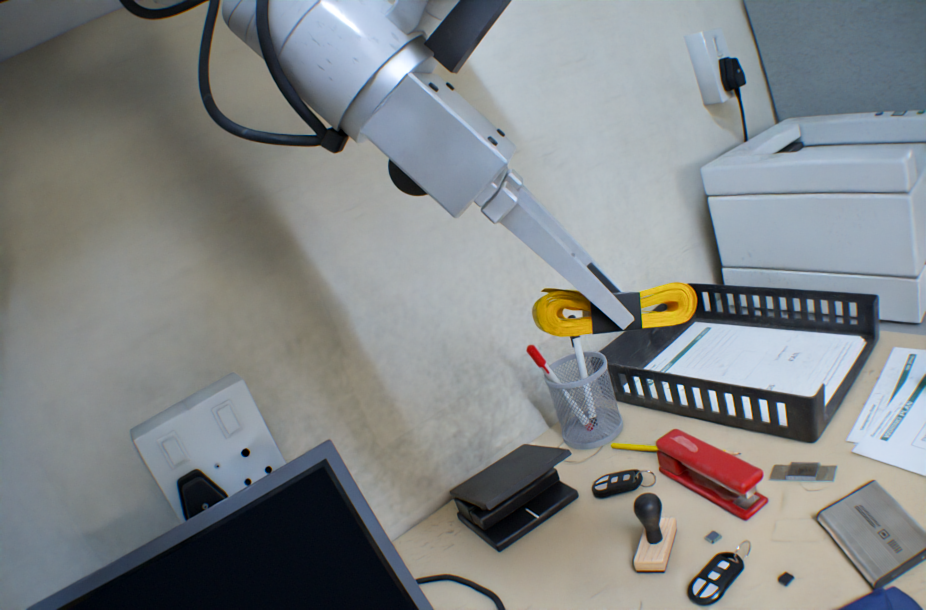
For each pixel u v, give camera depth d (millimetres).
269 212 637
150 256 569
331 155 671
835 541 472
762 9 1084
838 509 491
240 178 616
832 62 1015
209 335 610
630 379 814
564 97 854
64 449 522
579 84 869
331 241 680
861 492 495
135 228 557
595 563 585
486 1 308
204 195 596
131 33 528
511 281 822
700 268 1058
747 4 1107
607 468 727
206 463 573
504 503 678
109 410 551
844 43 971
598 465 740
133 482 567
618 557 581
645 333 931
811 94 1093
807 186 806
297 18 301
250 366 637
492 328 810
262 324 642
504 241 812
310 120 335
